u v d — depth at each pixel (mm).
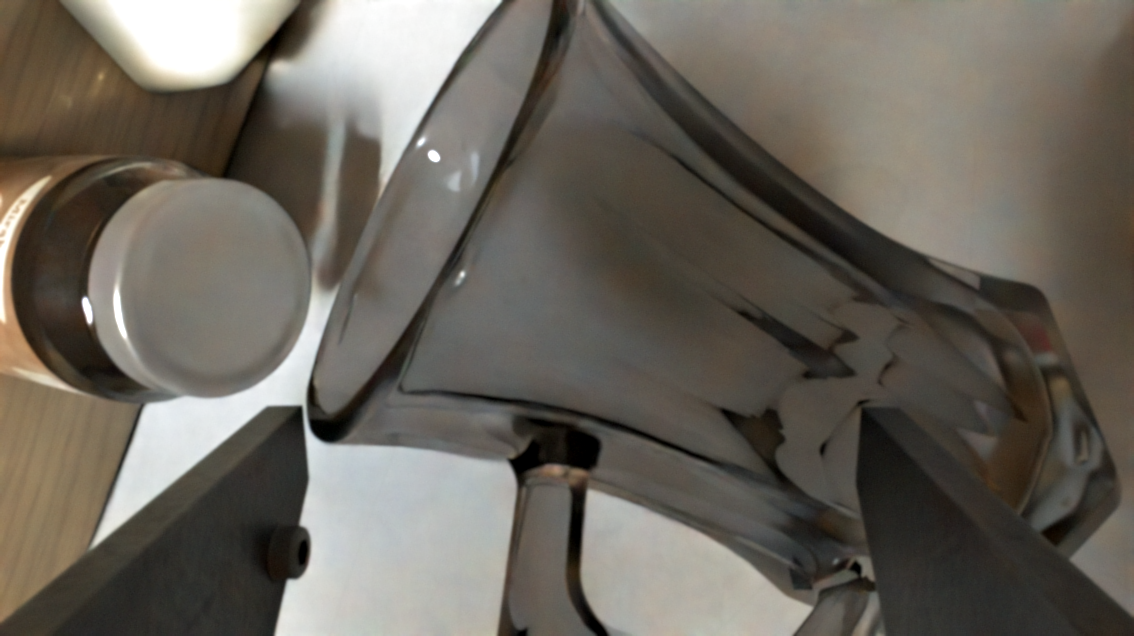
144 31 312
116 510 352
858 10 261
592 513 248
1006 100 230
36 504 327
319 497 301
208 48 317
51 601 57
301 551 89
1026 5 236
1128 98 215
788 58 268
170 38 313
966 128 233
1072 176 215
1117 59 220
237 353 253
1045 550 62
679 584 229
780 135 260
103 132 335
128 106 343
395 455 291
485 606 255
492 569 258
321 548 293
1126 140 212
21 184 248
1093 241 208
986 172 226
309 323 333
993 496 72
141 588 63
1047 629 56
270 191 373
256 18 331
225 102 383
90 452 343
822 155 251
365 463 296
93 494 346
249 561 83
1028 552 62
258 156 386
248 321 255
